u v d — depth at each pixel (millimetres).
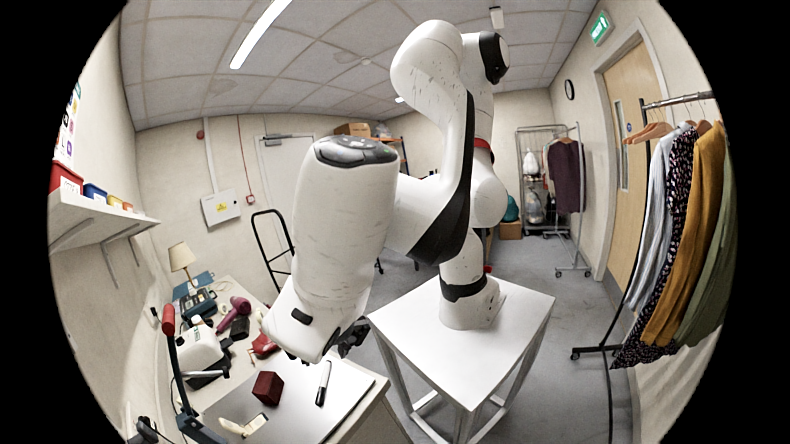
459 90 226
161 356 310
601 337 818
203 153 1422
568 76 1387
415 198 212
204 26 390
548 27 800
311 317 159
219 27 470
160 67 399
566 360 837
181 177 1239
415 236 212
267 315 150
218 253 1607
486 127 366
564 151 1621
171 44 323
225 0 314
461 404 268
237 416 236
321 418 278
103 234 147
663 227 233
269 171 2146
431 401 929
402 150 4184
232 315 629
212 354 360
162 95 630
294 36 878
